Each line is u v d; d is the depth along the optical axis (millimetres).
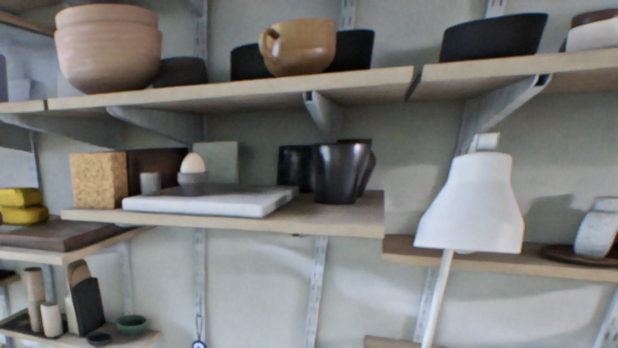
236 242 1141
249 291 1174
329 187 746
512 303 911
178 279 1262
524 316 909
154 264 1281
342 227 596
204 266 1201
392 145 908
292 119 976
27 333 1351
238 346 1250
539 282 877
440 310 978
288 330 1162
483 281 920
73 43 685
